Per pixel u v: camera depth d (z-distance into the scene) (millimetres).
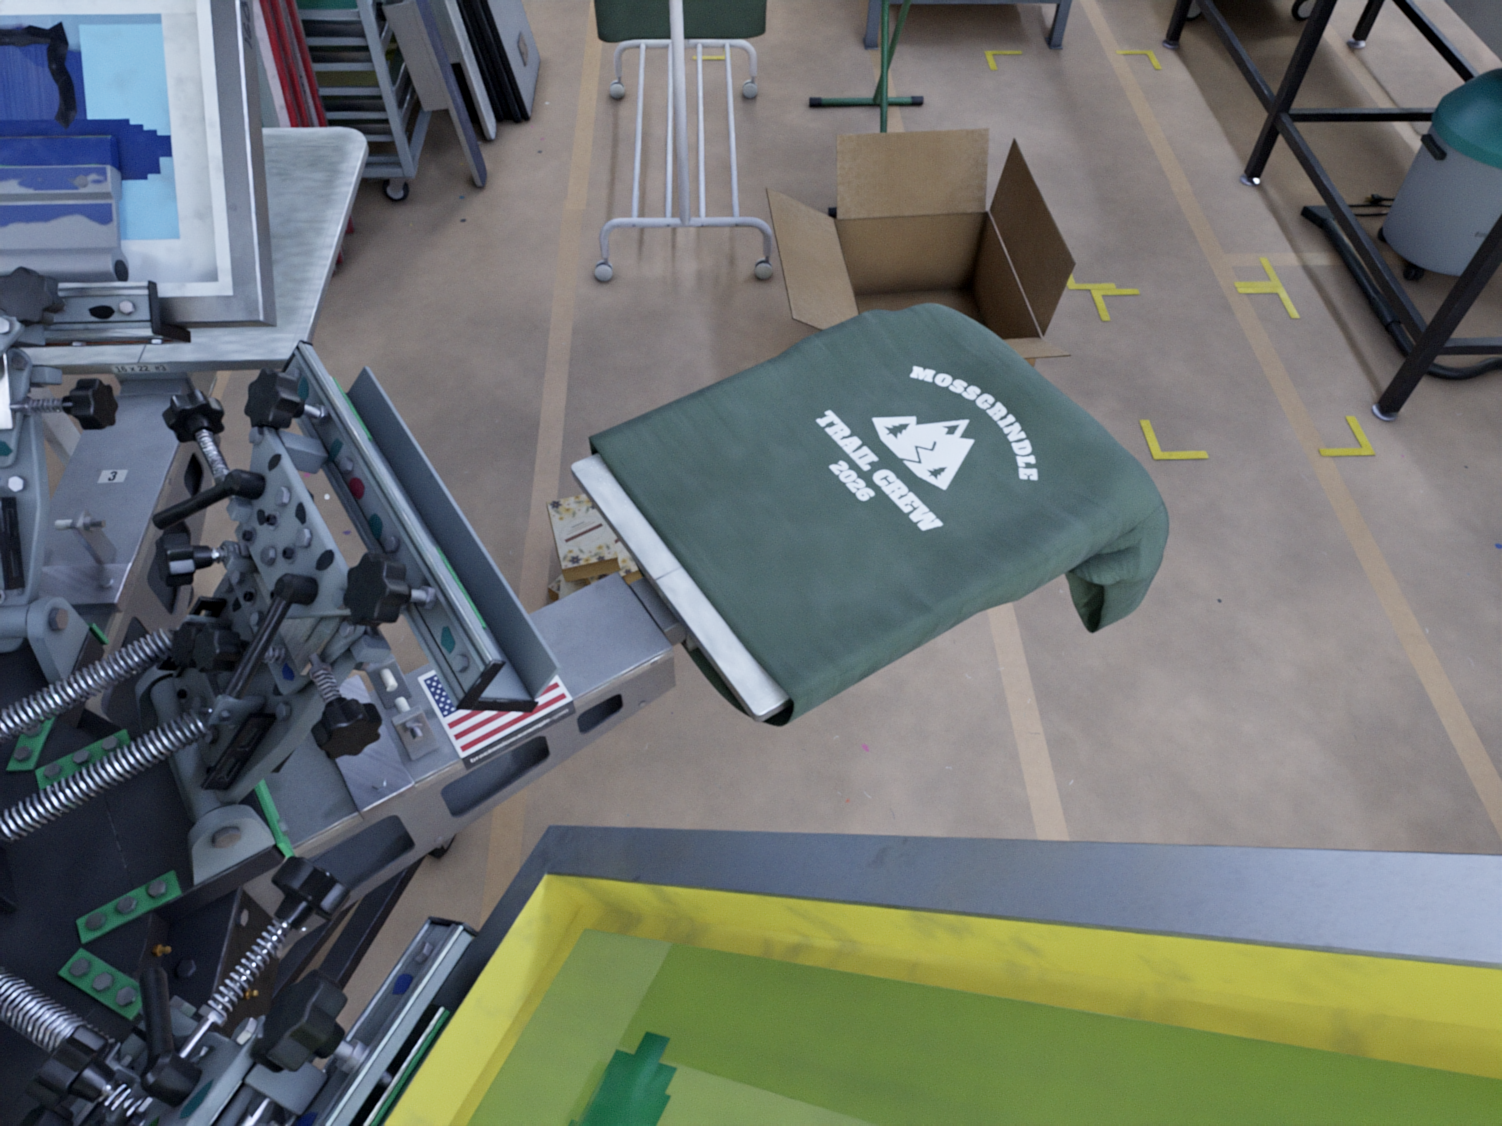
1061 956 405
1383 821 1962
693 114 3437
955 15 3900
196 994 913
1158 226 3108
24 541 990
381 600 727
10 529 982
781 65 3645
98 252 1015
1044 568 1160
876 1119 421
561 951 655
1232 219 3138
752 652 1089
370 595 733
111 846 920
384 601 729
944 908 429
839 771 2002
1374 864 329
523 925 645
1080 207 3160
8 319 938
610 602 1177
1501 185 2661
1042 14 3919
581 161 3254
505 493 2414
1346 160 3349
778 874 514
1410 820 1965
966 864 439
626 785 1975
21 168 1012
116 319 992
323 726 750
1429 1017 318
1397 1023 325
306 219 1537
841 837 503
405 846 1152
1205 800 1981
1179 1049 364
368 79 3151
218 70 1001
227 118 1006
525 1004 636
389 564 734
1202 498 2449
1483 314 2887
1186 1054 361
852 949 496
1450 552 2365
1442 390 2695
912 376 1354
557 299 2843
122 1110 597
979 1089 402
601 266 2860
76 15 1023
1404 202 2886
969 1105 399
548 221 3060
